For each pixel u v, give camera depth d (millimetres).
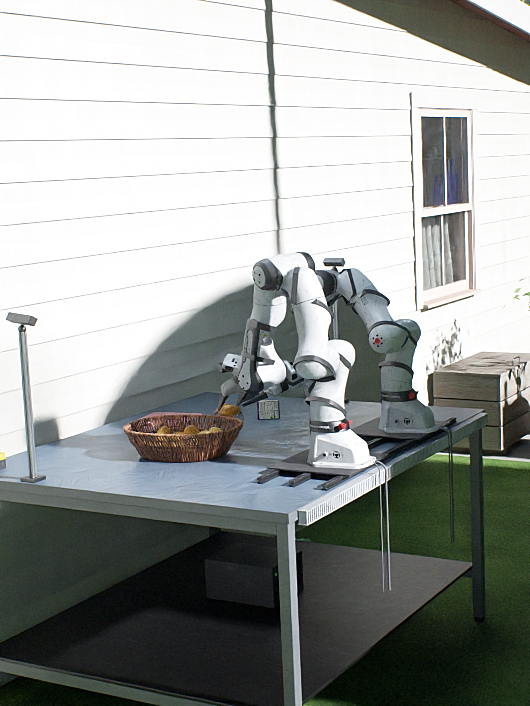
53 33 4765
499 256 8956
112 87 5083
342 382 4077
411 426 4504
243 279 6004
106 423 5134
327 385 4085
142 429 4528
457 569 5010
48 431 4827
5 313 4597
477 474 4976
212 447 4286
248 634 4420
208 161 5702
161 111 5381
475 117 8419
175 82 5462
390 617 4522
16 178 4611
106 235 5088
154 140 5346
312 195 6544
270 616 4585
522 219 9350
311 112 6516
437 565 5070
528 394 8155
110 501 3952
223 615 4617
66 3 4821
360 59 6973
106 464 4331
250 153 6016
